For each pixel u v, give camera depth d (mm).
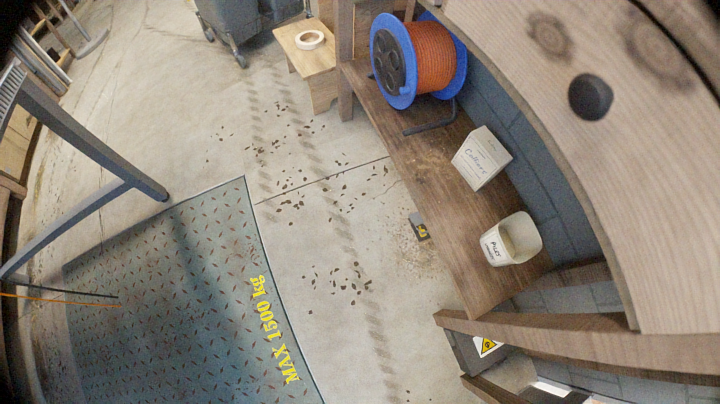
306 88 1087
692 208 88
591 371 491
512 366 769
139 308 736
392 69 521
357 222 903
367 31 755
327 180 946
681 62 65
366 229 897
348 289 830
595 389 476
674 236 105
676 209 100
